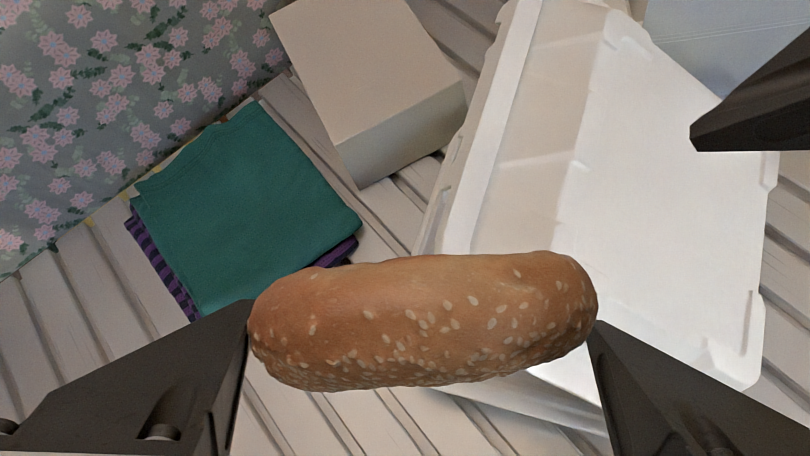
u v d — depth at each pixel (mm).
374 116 492
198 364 133
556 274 124
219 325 150
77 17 482
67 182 569
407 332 118
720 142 137
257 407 488
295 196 539
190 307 523
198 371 130
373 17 545
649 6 404
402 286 119
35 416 112
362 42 534
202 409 118
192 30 549
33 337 555
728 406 137
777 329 417
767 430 129
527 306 119
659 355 157
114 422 112
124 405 117
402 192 537
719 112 135
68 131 538
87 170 574
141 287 553
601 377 164
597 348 166
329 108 507
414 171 544
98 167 579
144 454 105
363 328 120
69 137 542
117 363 131
